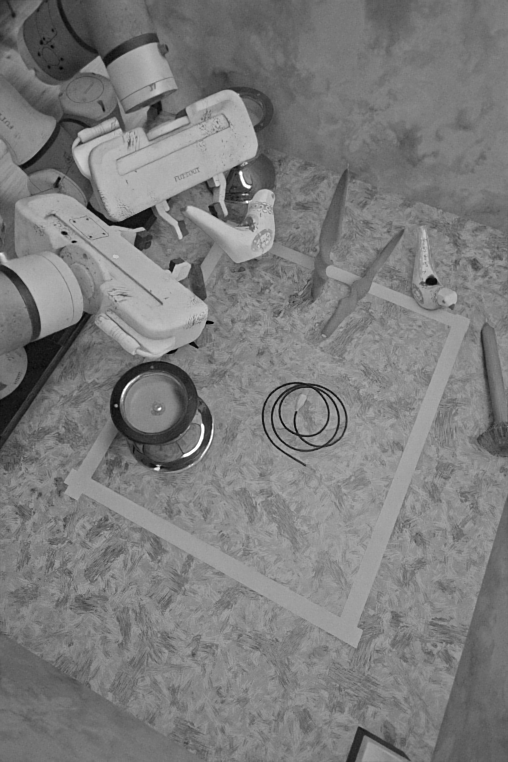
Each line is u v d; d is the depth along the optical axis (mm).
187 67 893
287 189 934
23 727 475
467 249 875
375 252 877
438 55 677
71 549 699
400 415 763
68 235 401
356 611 662
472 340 808
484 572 677
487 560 682
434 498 715
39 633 660
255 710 622
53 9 436
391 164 872
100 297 387
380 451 743
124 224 854
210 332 824
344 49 730
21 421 772
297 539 698
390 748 583
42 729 488
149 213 862
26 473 741
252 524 707
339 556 688
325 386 784
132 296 374
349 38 713
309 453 744
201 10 782
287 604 667
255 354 807
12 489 733
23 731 468
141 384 654
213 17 783
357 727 613
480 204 859
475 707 560
